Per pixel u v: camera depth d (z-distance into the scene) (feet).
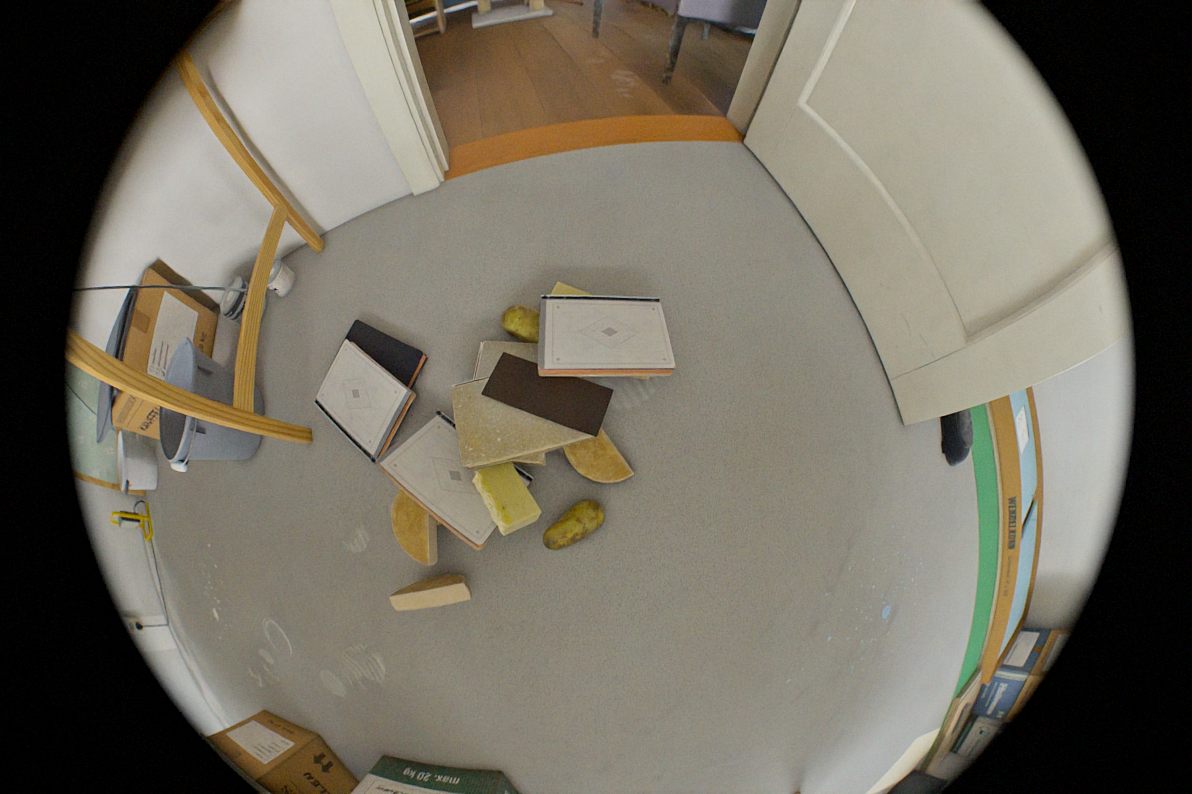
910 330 1.574
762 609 1.467
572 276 1.963
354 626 1.285
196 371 0.907
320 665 1.120
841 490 1.672
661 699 1.292
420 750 1.001
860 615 1.419
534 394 1.488
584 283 1.953
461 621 1.389
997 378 0.918
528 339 1.722
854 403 1.834
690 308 1.943
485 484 1.353
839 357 1.919
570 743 1.161
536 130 2.391
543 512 1.593
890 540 1.571
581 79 2.741
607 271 1.984
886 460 1.733
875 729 0.978
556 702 1.267
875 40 0.711
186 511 1.203
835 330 1.976
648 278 1.985
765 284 2.032
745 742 1.140
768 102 1.916
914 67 0.615
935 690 0.978
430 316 1.854
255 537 1.334
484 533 1.282
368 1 0.557
